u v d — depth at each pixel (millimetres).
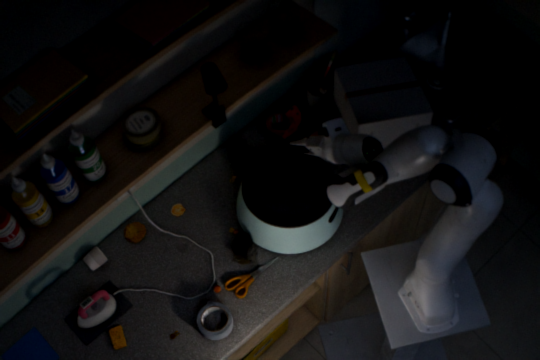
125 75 1391
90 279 2170
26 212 1633
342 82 1974
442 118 2185
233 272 2107
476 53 2382
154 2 1431
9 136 1384
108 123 1784
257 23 1847
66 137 1710
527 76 2203
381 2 2191
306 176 2020
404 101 1924
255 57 1804
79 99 1388
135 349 2073
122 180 1728
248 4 1766
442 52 2481
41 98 1345
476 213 1419
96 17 1443
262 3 1802
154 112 1712
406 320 1976
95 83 1396
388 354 2585
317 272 2068
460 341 2845
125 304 2120
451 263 1615
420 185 2139
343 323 2933
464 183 1326
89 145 1619
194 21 1419
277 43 1811
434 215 2762
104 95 1394
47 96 1344
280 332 2733
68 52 1441
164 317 2092
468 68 2440
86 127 1735
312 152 1951
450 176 1326
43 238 1708
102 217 2115
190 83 1803
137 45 1395
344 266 2303
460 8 2346
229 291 2089
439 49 2487
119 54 1415
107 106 1726
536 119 2626
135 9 1431
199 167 2246
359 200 1713
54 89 1348
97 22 1459
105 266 2177
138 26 1410
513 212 2996
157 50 1403
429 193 2446
